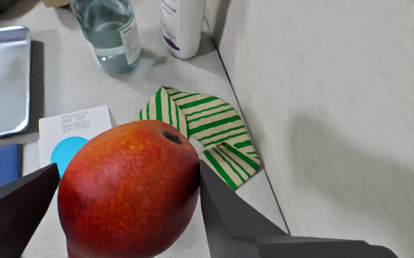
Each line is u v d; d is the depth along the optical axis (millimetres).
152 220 100
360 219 195
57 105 361
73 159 114
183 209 110
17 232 96
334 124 201
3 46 394
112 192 97
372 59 157
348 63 175
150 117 356
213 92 395
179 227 111
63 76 383
